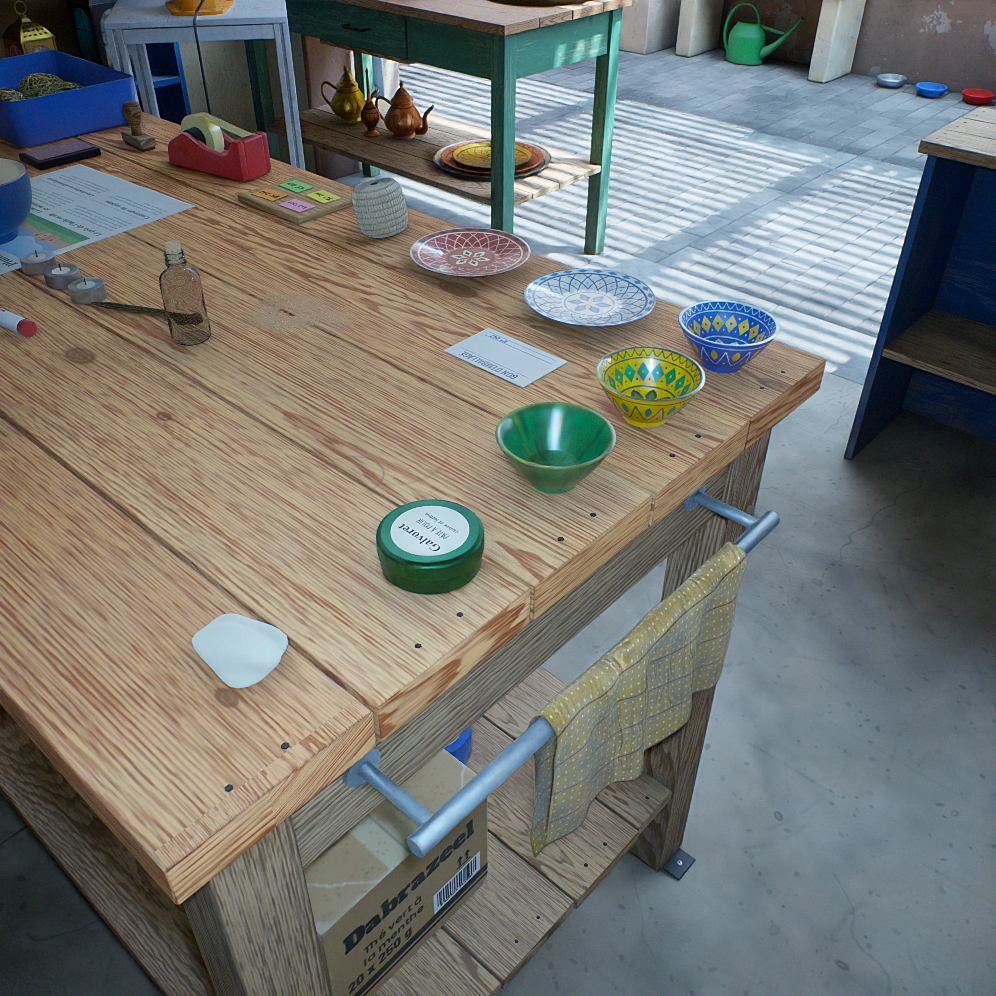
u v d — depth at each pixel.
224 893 0.596
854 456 2.265
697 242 3.294
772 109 4.590
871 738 1.609
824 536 2.033
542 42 2.597
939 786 1.534
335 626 0.644
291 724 0.578
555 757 0.706
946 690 1.694
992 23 4.604
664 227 3.401
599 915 1.359
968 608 1.860
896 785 1.535
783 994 1.272
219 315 1.009
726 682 1.707
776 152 4.085
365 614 0.653
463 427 0.840
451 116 4.478
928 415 2.363
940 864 1.425
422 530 0.677
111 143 1.465
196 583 0.678
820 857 1.433
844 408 2.440
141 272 1.094
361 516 0.739
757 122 4.417
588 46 2.746
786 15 5.245
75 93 1.454
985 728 1.627
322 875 0.974
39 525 0.729
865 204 3.588
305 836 0.658
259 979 0.673
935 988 1.279
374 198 1.142
